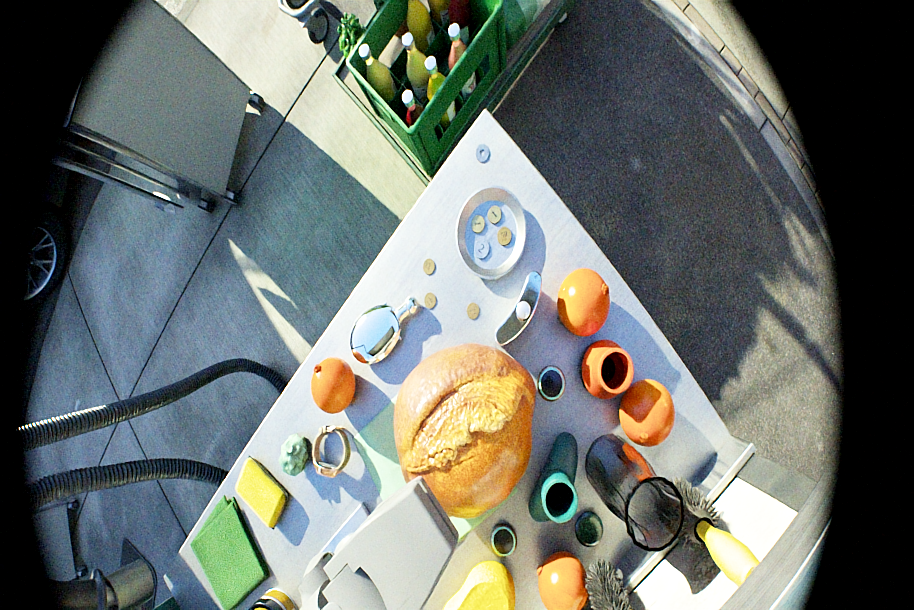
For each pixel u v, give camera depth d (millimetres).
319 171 1642
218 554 757
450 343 638
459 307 632
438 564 320
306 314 1678
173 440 1896
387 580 322
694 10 1248
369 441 668
